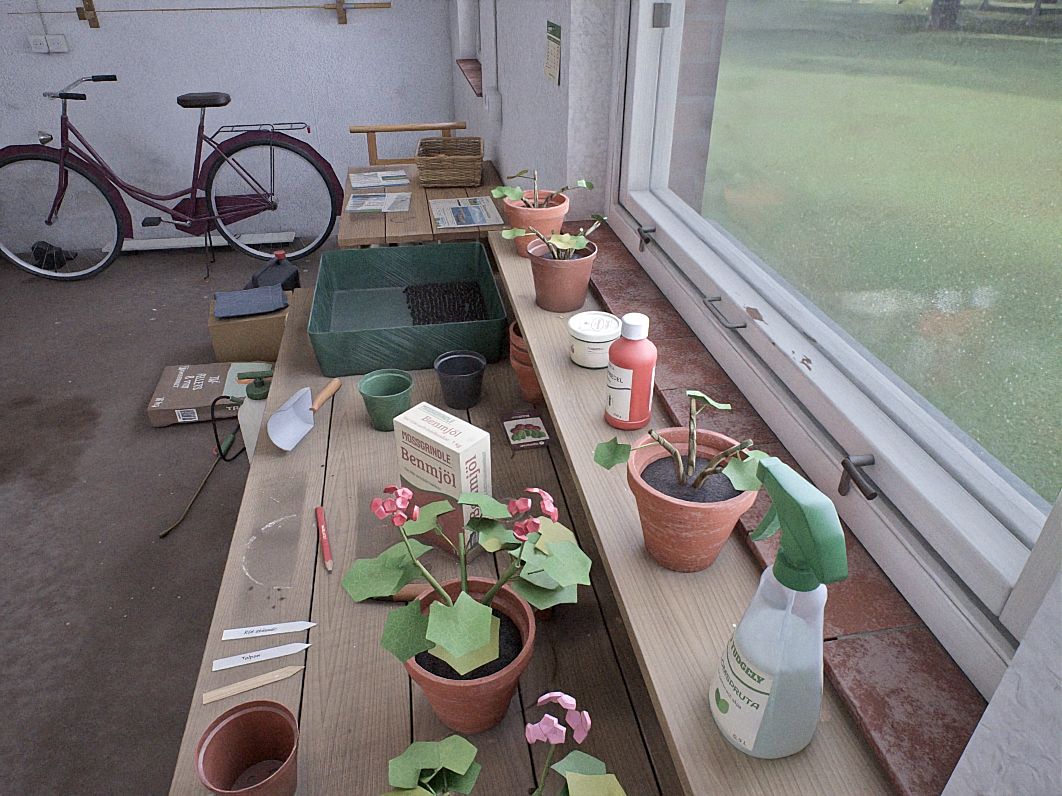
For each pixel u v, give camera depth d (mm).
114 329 3601
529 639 789
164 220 3961
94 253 4469
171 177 4403
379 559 717
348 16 4125
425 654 805
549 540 774
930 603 656
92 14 3873
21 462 2687
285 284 3589
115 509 2466
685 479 725
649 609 711
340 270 1848
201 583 2184
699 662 659
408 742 827
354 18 4136
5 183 4264
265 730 789
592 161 1561
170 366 3101
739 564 762
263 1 4018
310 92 4293
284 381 1500
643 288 1307
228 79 4185
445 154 2723
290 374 1524
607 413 979
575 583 672
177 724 1792
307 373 1528
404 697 876
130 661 1948
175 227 4557
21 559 2267
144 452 2740
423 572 733
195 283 4082
